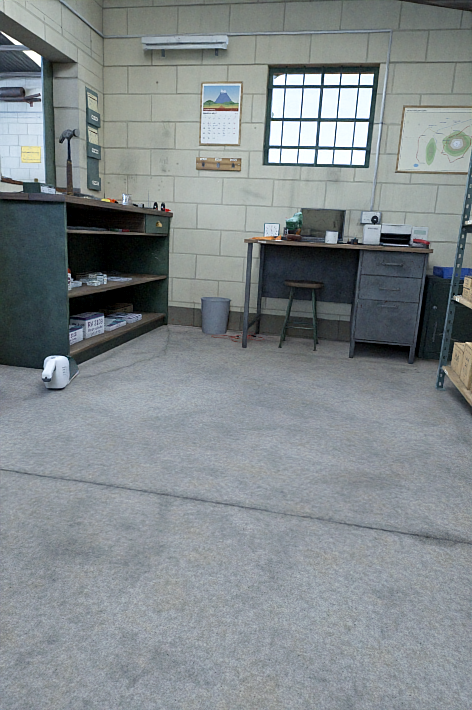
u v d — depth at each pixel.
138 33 3.779
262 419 2.149
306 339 3.922
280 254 3.886
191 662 0.913
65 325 2.627
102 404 2.226
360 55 3.508
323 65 3.609
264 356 3.287
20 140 9.365
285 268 3.902
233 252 3.995
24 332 2.687
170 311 4.214
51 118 3.631
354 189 3.708
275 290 3.956
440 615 1.063
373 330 3.292
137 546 1.239
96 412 2.126
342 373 2.969
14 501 1.410
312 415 2.231
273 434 1.992
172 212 4.026
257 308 3.996
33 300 2.634
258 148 3.783
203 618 1.019
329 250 3.804
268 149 3.845
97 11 3.720
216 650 0.942
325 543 1.293
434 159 3.548
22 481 1.522
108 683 0.862
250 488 1.555
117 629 0.979
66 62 3.538
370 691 0.874
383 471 1.720
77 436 1.871
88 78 3.690
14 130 9.346
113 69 3.874
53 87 3.599
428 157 3.553
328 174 3.723
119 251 4.134
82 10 3.522
